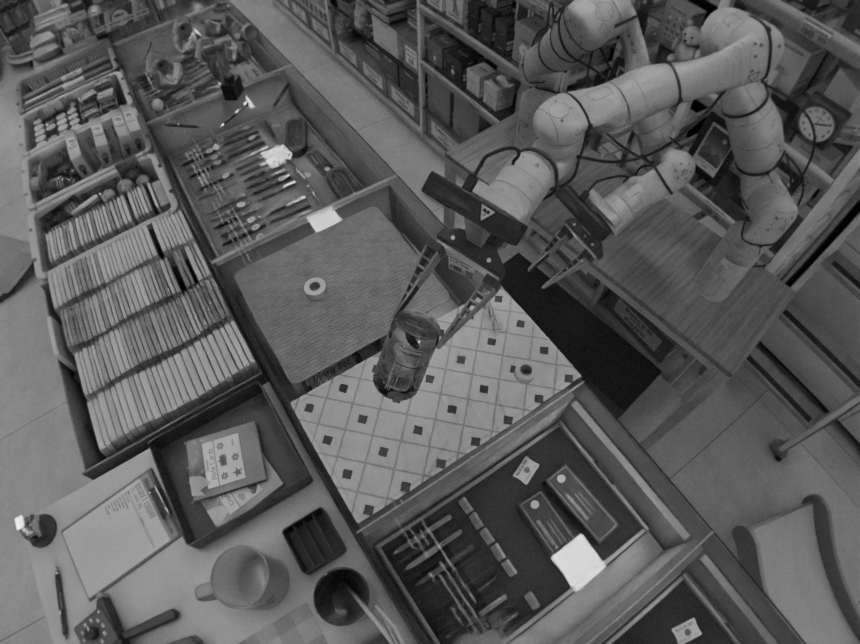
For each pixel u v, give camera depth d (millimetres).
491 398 973
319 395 979
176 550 850
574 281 2156
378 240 1185
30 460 1778
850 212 1454
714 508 1681
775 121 735
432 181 550
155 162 1396
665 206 1327
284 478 920
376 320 1067
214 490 884
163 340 1047
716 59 603
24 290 2228
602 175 1390
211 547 854
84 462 942
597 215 865
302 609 802
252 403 1001
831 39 853
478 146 1456
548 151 665
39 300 2193
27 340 2075
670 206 1327
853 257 1441
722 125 1271
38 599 1507
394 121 2826
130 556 837
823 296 1605
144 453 946
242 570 833
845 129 1038
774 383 1651
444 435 935
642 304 1166
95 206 1326
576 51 845
